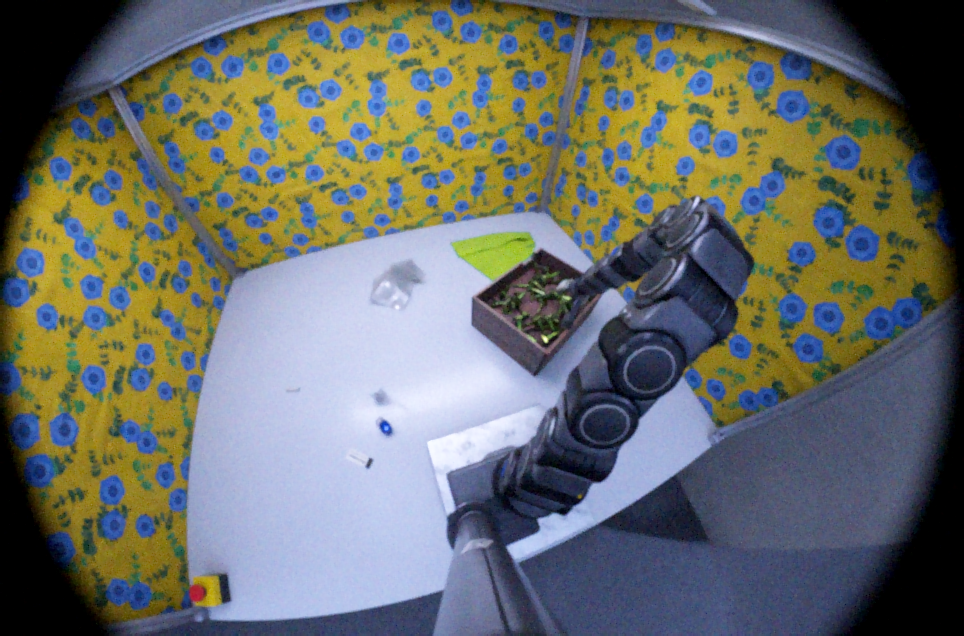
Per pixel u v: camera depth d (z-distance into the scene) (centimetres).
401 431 60.6
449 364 72.0
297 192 78.7
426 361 72.3
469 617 5.8
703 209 16.5
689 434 60.5
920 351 22.5
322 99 59.3
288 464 53.4
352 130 70.1
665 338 15.5
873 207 18.4
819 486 51.3
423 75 63.7
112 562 17.6
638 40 46.9
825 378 32.2
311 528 45.8
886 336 20.1
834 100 17.5
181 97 39.3
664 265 16.5
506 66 67.4
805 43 15.7
